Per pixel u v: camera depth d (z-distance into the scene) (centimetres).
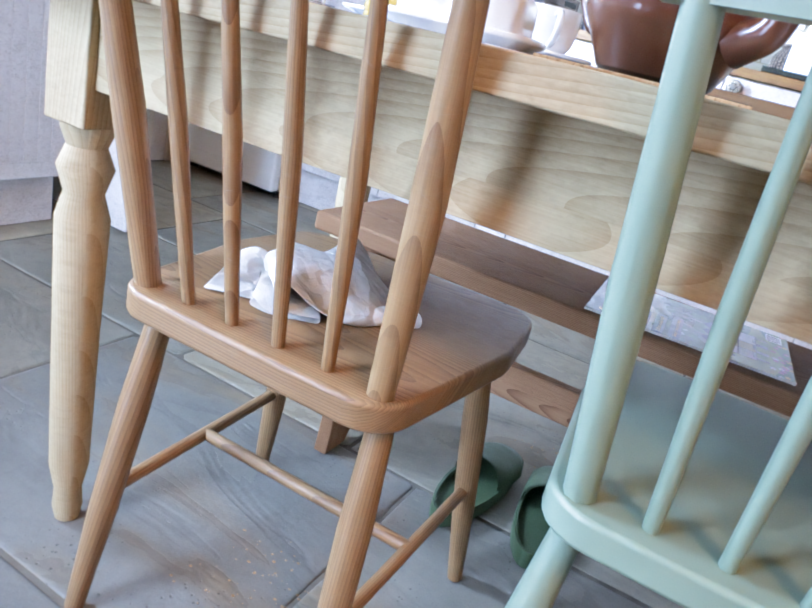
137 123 63.8
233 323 68.0
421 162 49.4
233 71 55.5
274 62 62.6
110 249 197.8
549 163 52.7
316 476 122.5
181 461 117.5
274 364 63.6
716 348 43.6
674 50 37.8
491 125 54.2
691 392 46.0
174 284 74.2
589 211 52.1
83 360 88.4
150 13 68.3
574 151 51.6
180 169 63.0
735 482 62.2
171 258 202.3
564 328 225.3
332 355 62.7
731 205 47.3
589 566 116.7
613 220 51.4
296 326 71.5
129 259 194.2
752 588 48.4
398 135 58.3
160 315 69.0
